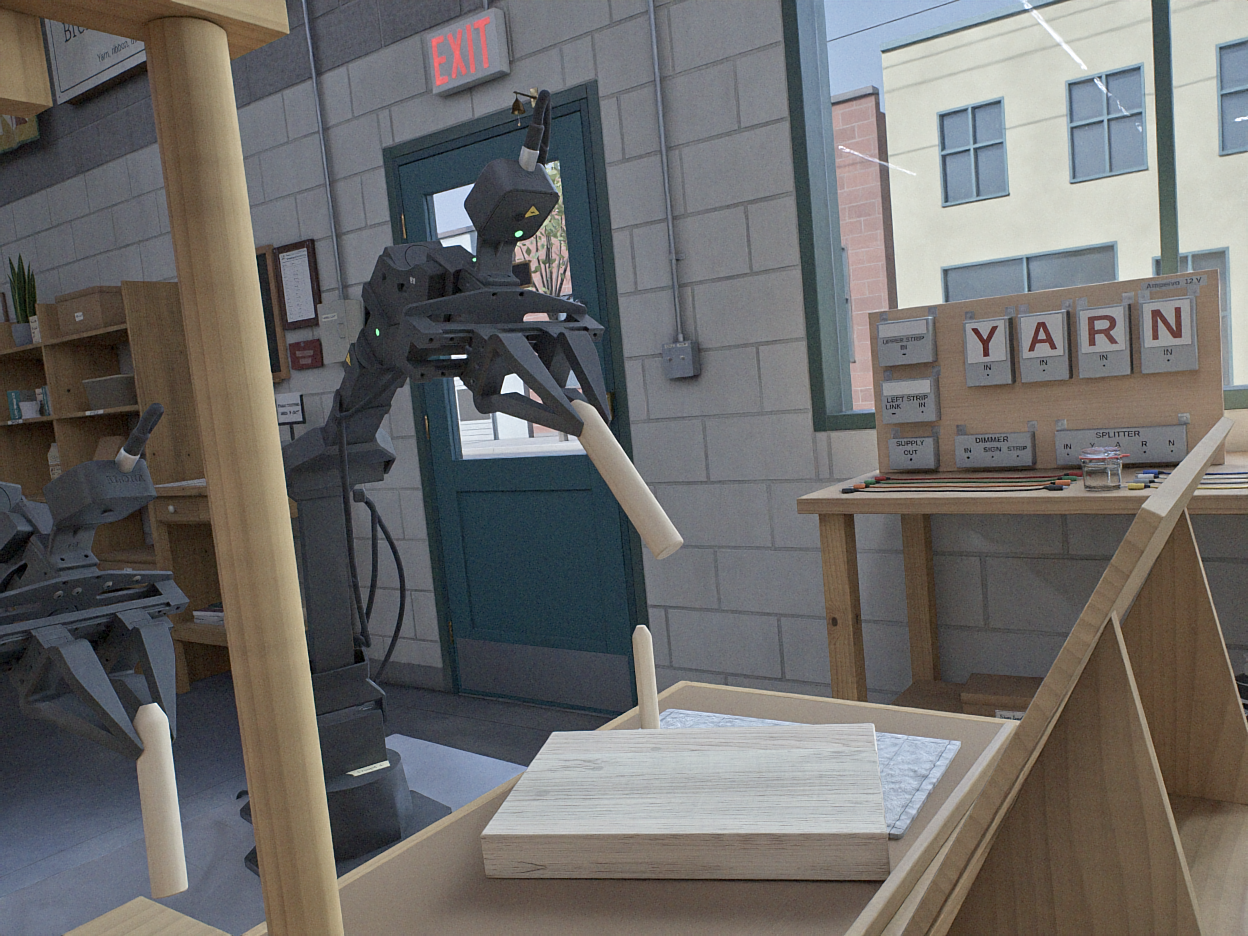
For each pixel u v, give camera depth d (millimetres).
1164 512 392
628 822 724
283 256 3998
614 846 709
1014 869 496
